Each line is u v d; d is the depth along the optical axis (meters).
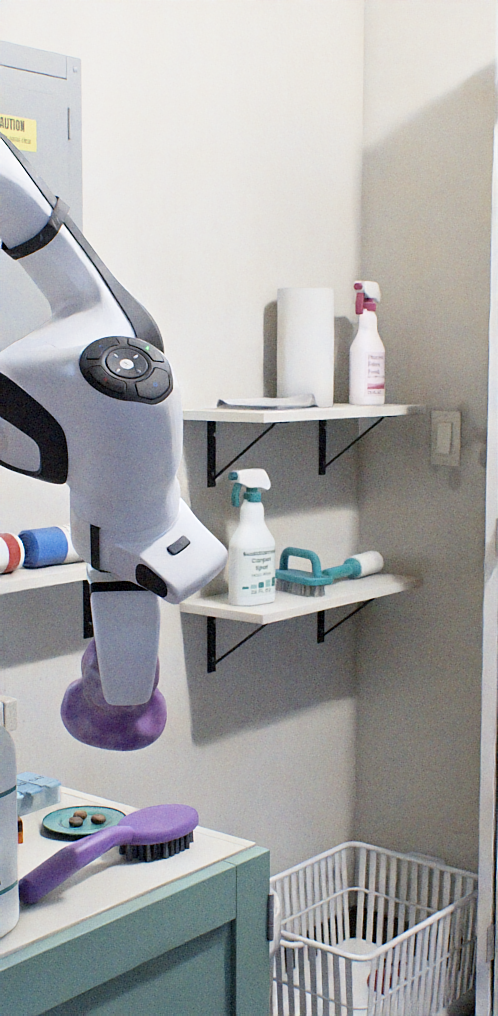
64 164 2.253
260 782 2.794
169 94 2.448
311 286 2.814
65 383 1.006
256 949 1.383
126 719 1.237
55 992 1.166
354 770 3.060
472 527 2.823
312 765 2.932
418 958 2.546
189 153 2.500
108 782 2.446
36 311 2.225
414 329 2.874
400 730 2.977
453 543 2.855
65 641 2.340
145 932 1.250
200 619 2.612
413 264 2.863
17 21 2.167
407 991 2.531
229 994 1.365
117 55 2.342
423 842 2.962
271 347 2.725
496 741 2.485
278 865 2.861
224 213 2.587
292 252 2.757
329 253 2.855
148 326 1.114
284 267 2.740
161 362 1.014
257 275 2.676
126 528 1.054
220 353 2.605
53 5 2.223
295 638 2.854
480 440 2.795
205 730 2.646
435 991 2.618
